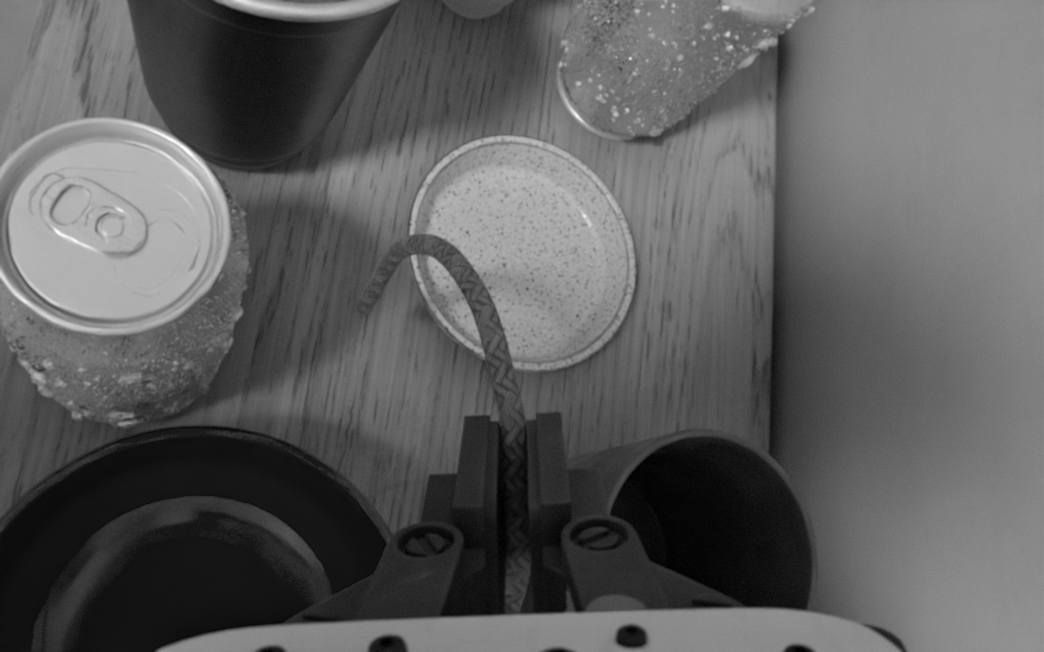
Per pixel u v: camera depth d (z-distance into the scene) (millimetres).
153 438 256
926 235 354
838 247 404
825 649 103
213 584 305
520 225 380
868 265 383
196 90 270
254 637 110
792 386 417
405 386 354
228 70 252
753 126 450
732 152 441
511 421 178
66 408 308
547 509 148
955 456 320
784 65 475
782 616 110
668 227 417
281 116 284
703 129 437
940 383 333
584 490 167
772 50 466
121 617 293
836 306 398
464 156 364
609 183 410
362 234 361
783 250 444
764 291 429
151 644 295
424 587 131
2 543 242
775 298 443
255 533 311
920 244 356
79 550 288
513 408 179
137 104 340
